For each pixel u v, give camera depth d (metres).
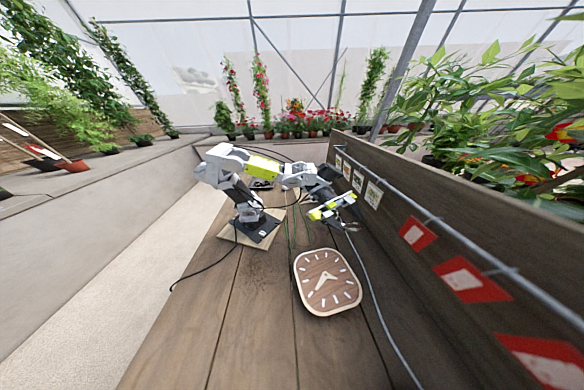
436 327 0.269
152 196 1.443
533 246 0.154
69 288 0.861
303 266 0.361
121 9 1.662
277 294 0.326
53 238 0.820
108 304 0.831
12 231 0.702
